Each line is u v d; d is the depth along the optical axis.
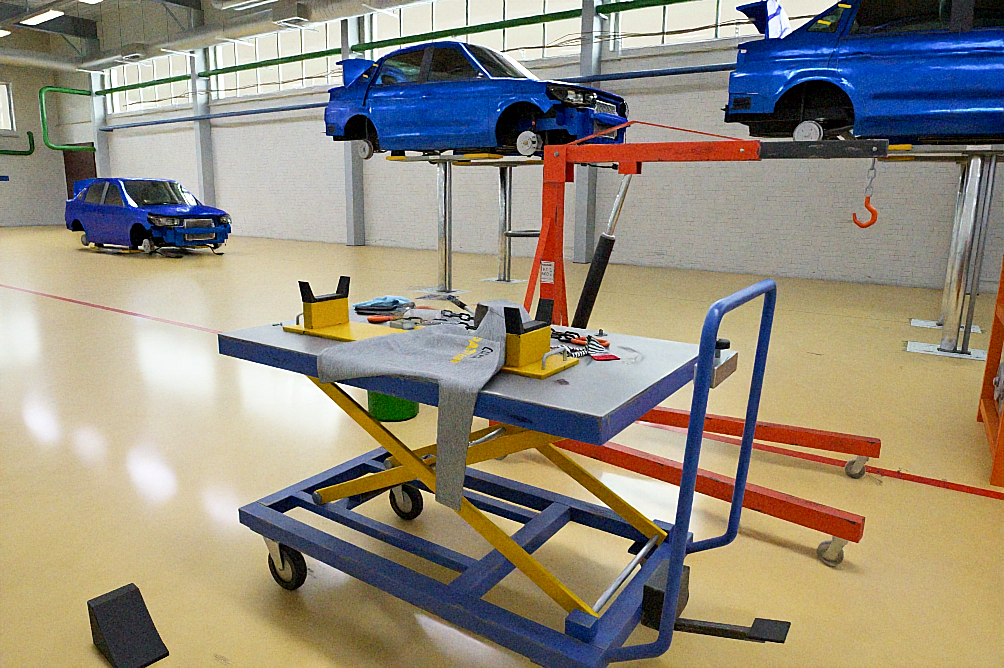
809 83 5.674
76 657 1.635
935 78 4.880
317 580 2.007
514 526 2.365
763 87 5.595
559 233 2.951
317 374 1.601
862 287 9.190
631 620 1.471
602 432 1.187
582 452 2.725
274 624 1.793
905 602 1.924
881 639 1.758
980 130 4.813
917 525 2.393
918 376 4.481
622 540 2.277
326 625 1.795
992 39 4.661
